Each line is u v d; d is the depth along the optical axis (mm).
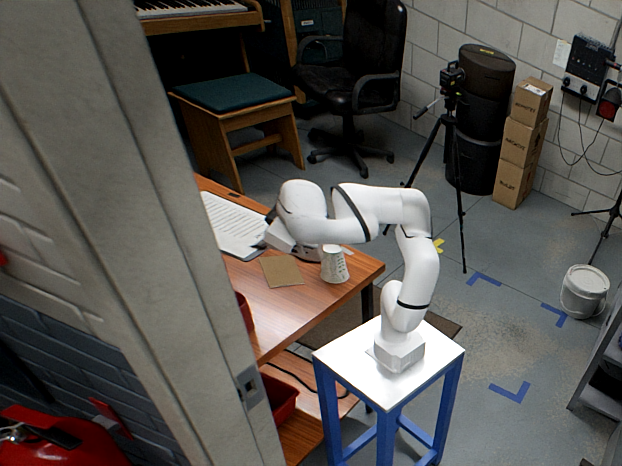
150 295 688
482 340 2653
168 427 952
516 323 2836
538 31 3373
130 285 656
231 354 905
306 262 1449
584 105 3554
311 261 1453
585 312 2990
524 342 2737
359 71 3414
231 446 1021
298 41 3428
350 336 1407
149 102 592
